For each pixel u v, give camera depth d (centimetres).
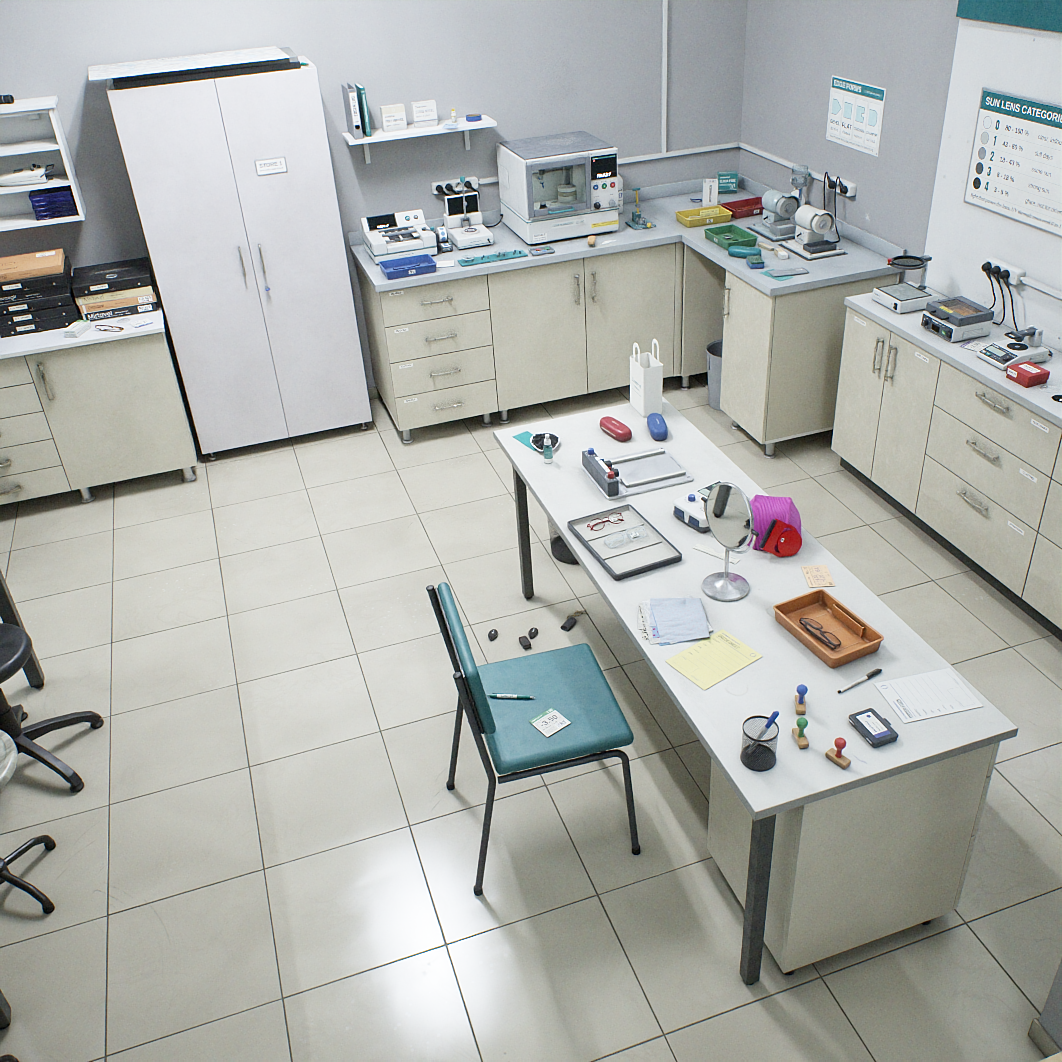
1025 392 365.9
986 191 409.3
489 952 286.5
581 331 539.9
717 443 525.9
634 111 559.5
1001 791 324.4
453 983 279.2
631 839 309.0
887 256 480.0
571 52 533.2
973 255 425.4
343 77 504.0
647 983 275.9
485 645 399.9
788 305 465.3
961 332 403.1
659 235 528.5
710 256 503.0
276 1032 270.2
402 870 311.8
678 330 558.8
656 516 331.4
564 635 402.3
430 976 281.4
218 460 541.3
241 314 504.5
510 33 518.8
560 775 340.6
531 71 531.4
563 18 523.5
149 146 454.5
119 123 446.3
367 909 300.7
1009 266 404.5
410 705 373.4
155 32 469.1
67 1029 274.3
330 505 495.8
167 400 494.8
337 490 507.6
